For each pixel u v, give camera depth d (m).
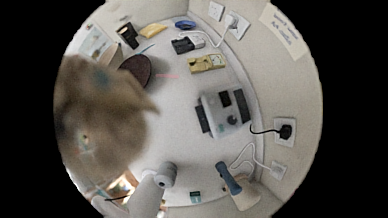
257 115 0.213
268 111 0.167
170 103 0.254
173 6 0.184
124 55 0.268
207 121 0.223
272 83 0.124
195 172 0.241
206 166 0.242
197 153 0.245
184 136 0.248
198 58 0.248
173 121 0.251
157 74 0.258
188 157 0.244
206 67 0.244
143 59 0.229
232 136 0.248
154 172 0.230
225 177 0.161
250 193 0.105
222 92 0.184
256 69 0.162
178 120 0.251
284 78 0.078
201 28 0.275
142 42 0.271
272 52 0.078
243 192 0.130
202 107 0.225
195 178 0.239
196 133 0.249
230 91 0.185
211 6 0.111
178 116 0.252
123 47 0.272
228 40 0.202
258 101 0.203
